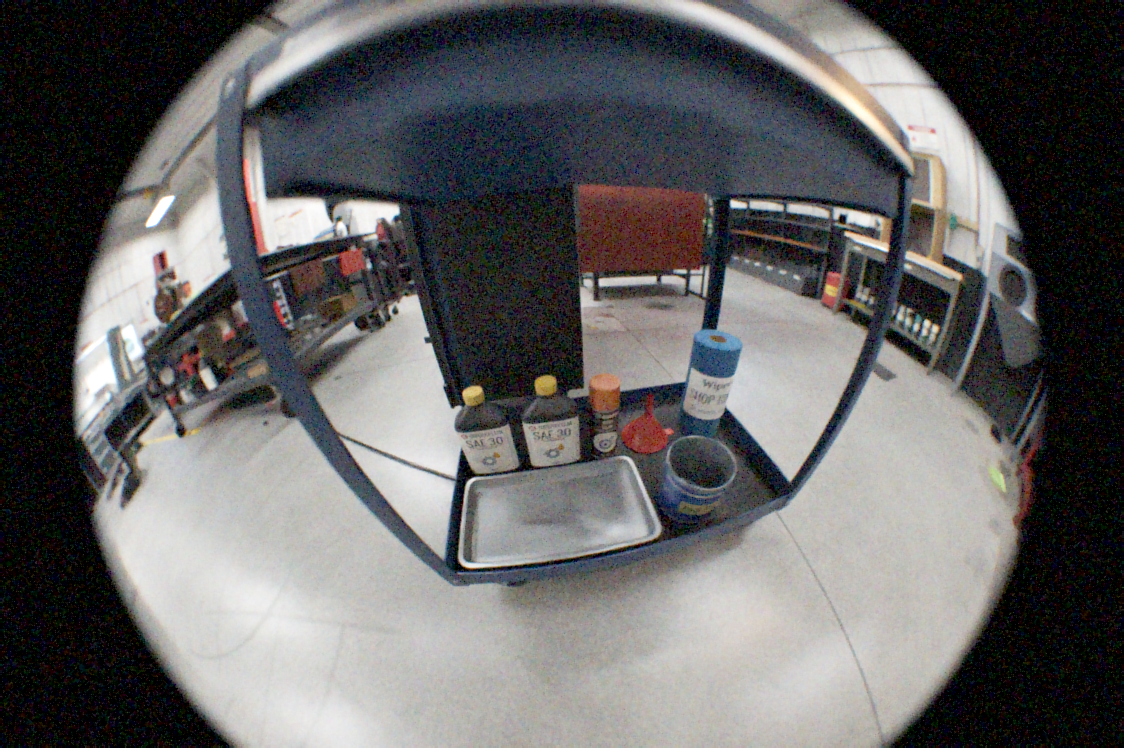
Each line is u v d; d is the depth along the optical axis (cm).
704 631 37.7
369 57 5.1
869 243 124.7
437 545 59.6
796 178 17.7
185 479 60.9
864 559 35.7
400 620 42.0
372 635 37.4
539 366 80.5
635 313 188.9
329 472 79.6
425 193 30.1
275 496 67.0
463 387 69.7
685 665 32.6
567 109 11.2
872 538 38.9
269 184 7.6
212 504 55.0
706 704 24.4
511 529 49.4
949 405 62.9
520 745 21.4
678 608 43.3
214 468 73.6
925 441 54.3
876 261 147.4
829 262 213.5
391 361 156.2
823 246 213.3
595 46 7.1
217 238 212.5
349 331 237.8
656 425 63.9
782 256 286.9
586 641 40.1
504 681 33.2
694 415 62.5
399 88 7.1
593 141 17.8
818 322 173.4
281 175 7.7
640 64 7.8
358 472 21.1
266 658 20.3
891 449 59.6
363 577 49.5
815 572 39.7
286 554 49.2
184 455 77.7
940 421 57.9
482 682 32.6
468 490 54.6
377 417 107.2
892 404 79.3
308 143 7.2
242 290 10.3
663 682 30.6
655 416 74.6
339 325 155.3
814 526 49.7
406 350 168.3
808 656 24.3
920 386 85.1
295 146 7.0
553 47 7.0
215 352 146.3
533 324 72.9
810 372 110.8
